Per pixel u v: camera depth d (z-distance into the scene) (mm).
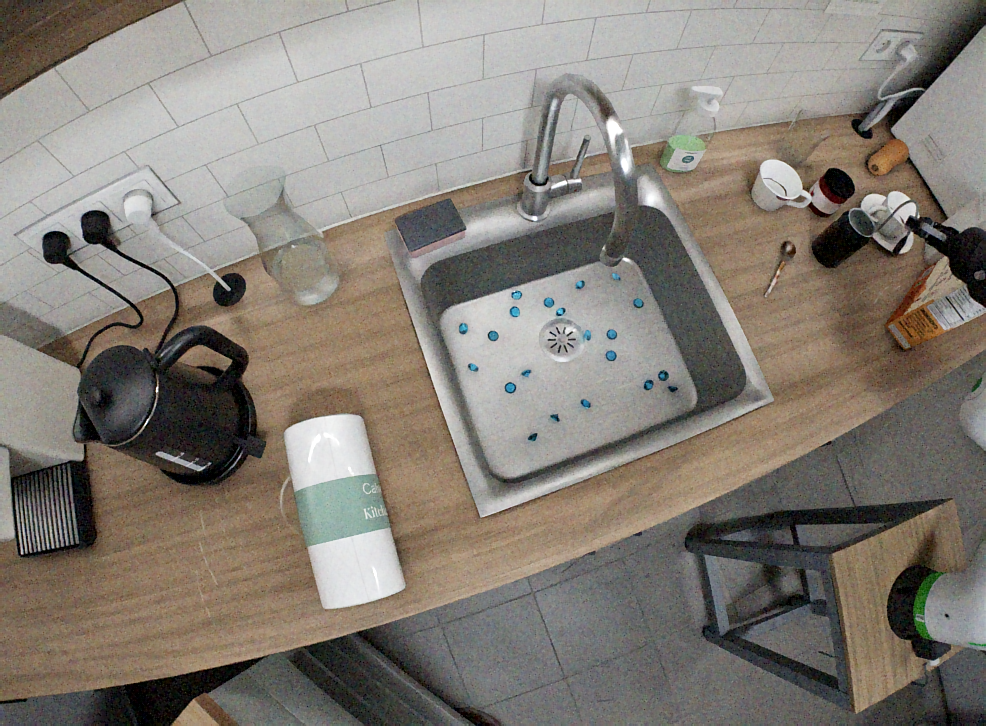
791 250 801
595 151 837
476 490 681
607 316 929
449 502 678
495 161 780
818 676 865
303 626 624
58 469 618
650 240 882
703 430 712
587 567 1505
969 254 457
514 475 847
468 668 1411
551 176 747
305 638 620
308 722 737
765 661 1063
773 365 745
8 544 621
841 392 737
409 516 671
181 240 666
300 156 616
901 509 957
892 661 739
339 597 540
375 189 743
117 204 539
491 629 1447
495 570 655
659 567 1509
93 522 644
